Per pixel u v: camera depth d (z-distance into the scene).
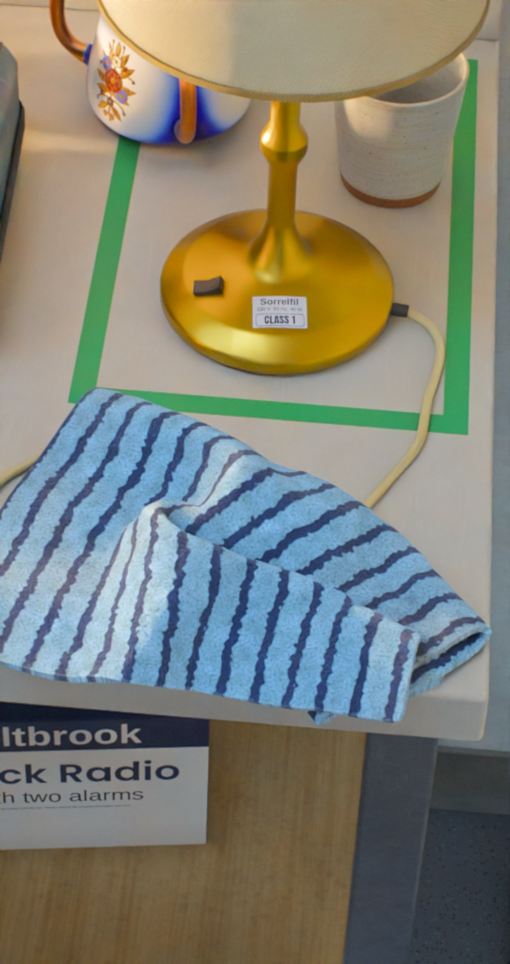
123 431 1.355
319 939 1.730
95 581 1.304
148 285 1.486
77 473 1.351
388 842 1.433
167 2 1.240
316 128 1.600
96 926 1.732
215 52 1.236
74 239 1.514
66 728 1.676
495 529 2.054
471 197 1.555
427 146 1.505
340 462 1.386
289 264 1.442
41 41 1.657
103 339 1.451
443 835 2.307
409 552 1.314
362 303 1.448
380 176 1.522
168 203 1.541
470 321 1.472
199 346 1.436
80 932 1.728
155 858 1.774
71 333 1.454
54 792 1.728
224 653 1.274
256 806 1.810
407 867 1.450
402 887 1.465
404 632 1.255
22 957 1.712
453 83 1.523
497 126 1.611
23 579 1.306
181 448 1.340
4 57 1.493
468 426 1.410
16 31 1.664
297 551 1.302
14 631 1.283
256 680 1.268
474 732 1.289
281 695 1.261
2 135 1.452
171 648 1.261
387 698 1.243
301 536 1.303
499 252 1.837
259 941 1.727
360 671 1.251
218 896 1.753
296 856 1.779
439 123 1.495
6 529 1.329
